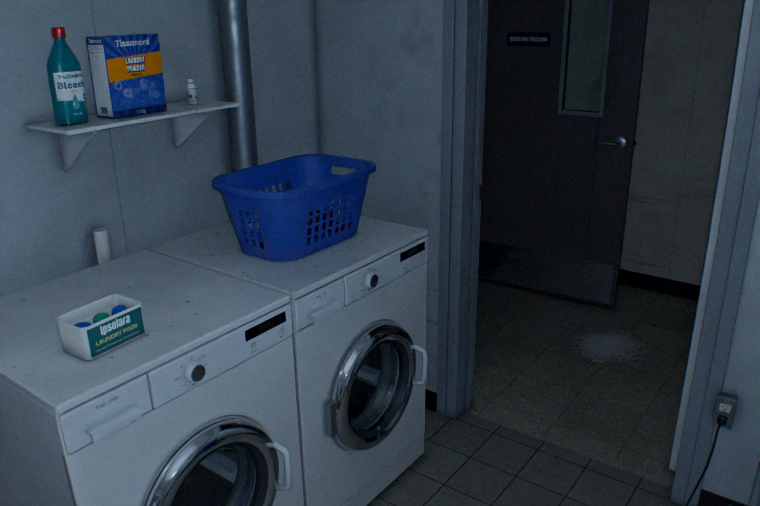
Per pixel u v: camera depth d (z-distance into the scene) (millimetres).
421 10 2448
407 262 2287
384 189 2799
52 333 1632
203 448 1621
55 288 1902
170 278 1961
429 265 2773
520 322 3823
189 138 2376
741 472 2218
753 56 1850
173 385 1559
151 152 2260
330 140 2901
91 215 2126
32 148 1928
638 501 2415
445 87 2475
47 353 1535
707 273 2261
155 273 2001
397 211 2792
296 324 1884
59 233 2050
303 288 1879
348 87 2757
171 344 1571
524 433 2826
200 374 1593
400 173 2725
